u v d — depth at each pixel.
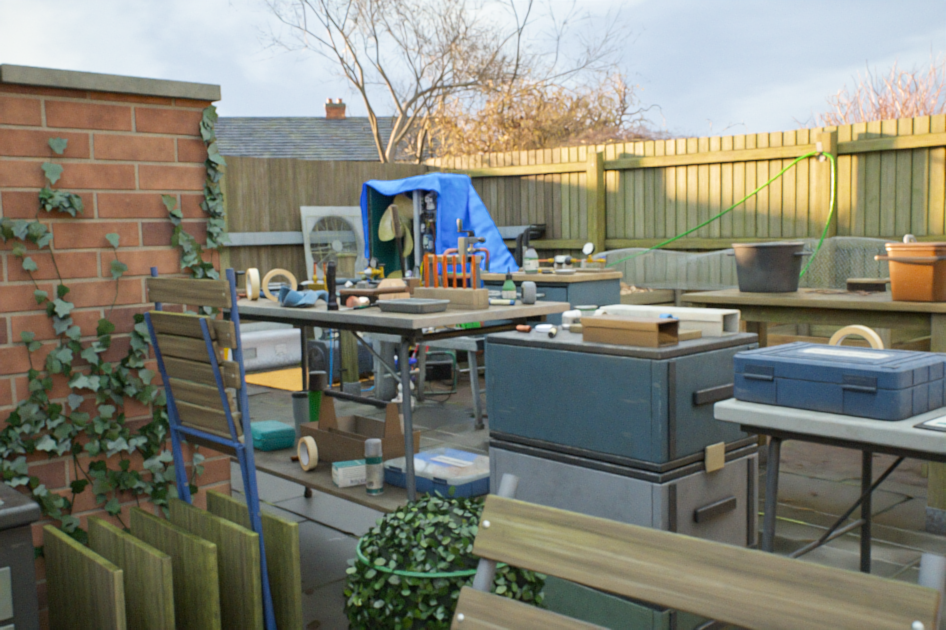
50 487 2.314
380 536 1.542
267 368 7.691
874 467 4.083
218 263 2.592
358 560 1.513
